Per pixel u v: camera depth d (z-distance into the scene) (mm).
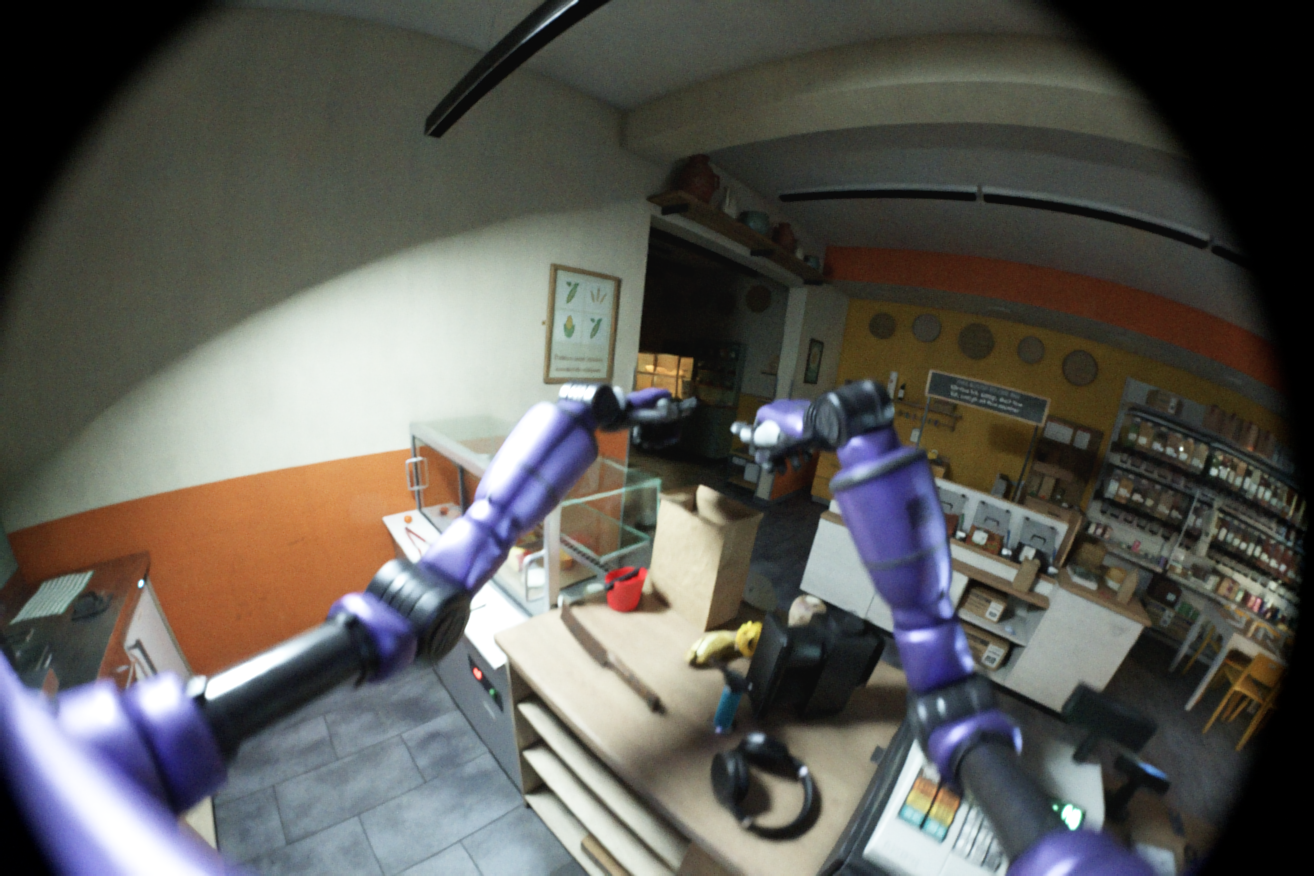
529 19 559
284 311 1233
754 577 1301
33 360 580
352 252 1320
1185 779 1037
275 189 1014
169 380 1011
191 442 1139
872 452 485
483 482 613
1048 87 580
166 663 1091
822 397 522
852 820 549
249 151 878
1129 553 2566
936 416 4249
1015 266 2569
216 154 800
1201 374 1848
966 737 371
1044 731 1674
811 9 826
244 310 1126
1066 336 2948
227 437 1237
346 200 1211
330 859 1028
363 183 1222
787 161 2146
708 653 956
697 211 2259
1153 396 2235
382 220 1342
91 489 879
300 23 706
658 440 981
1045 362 3192
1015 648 2039
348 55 906
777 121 1413
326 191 1144
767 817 607
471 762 1543
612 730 774
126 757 145
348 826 1162
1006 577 1971
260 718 269
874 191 2151
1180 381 2110
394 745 1543
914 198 2038
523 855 1209
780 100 1247
